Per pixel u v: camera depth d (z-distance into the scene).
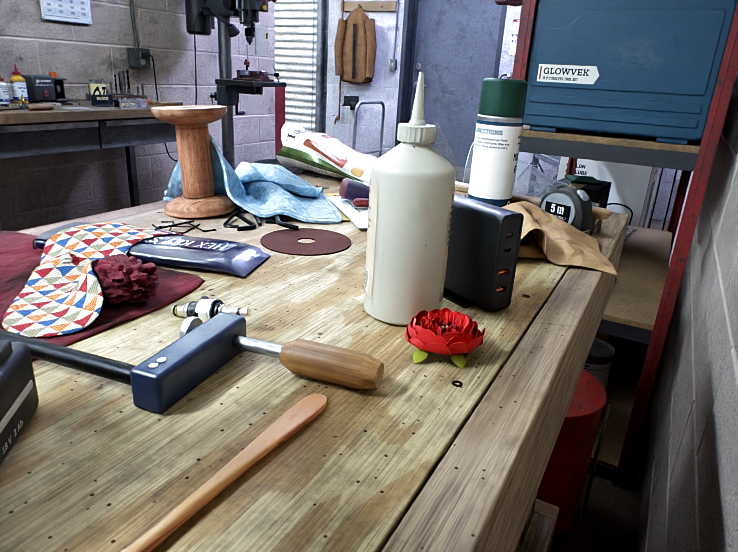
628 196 2.789
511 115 0.769
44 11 2.597
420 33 5.511
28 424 0.321
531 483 0.423
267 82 3.119
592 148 1.404
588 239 0.726
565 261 0.652
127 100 2.470
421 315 0.442
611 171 2.802
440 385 0.385
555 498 1.314
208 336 0.376
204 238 0.625
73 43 2.763
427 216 0.436
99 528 0.252
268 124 4.208
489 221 0.483
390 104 5.690
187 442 0.313
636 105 1.331
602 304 0.783
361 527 0.261
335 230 0.746
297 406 0.344
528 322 0.494
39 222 2.805
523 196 0.853
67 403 0.342
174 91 3.370
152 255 0.569
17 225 2.711
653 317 1.502
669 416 1.369
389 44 5.514
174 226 0.713
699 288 1.387
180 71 3.379
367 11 5.530
